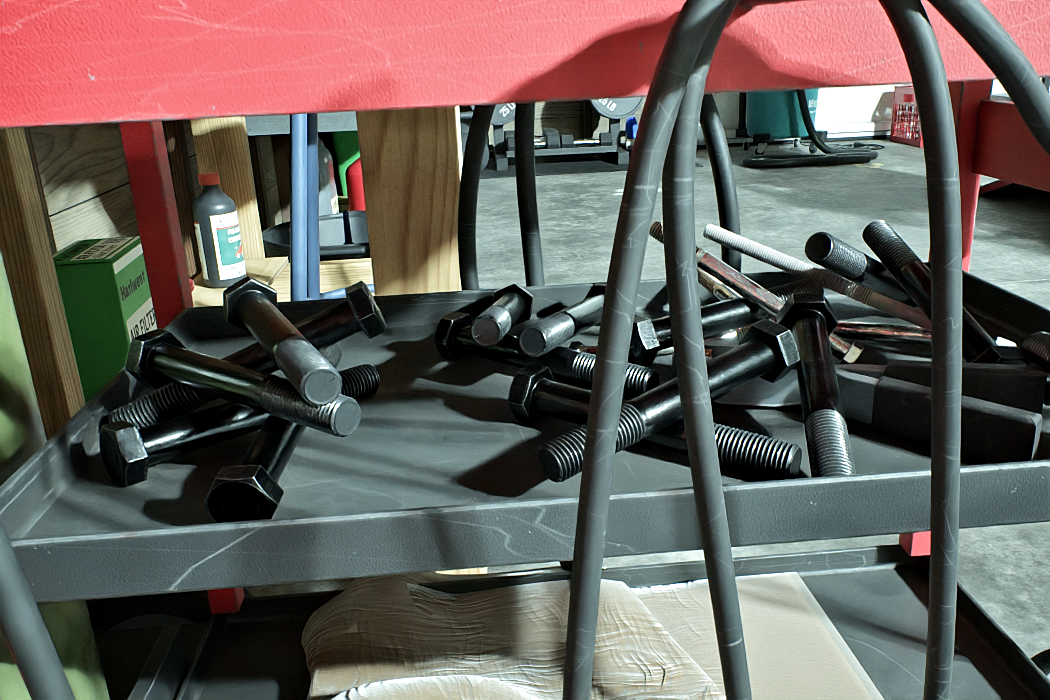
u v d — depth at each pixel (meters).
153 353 0.450
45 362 0.847
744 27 0.262
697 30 0.218
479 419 0.469
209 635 0.683
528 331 0.483
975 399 0.402
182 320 0.602
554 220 3.051
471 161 0.681
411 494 0.394
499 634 0.678
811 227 2.771
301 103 0.259
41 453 0.400
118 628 0.741
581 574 0.259
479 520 0.338
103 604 0.726
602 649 0.661
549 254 2.573
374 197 0.821
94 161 1.474
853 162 3.996
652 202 0.230
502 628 0.684
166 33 0.250
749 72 0.266
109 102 0.254
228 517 0.364
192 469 0.427
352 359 0.568
